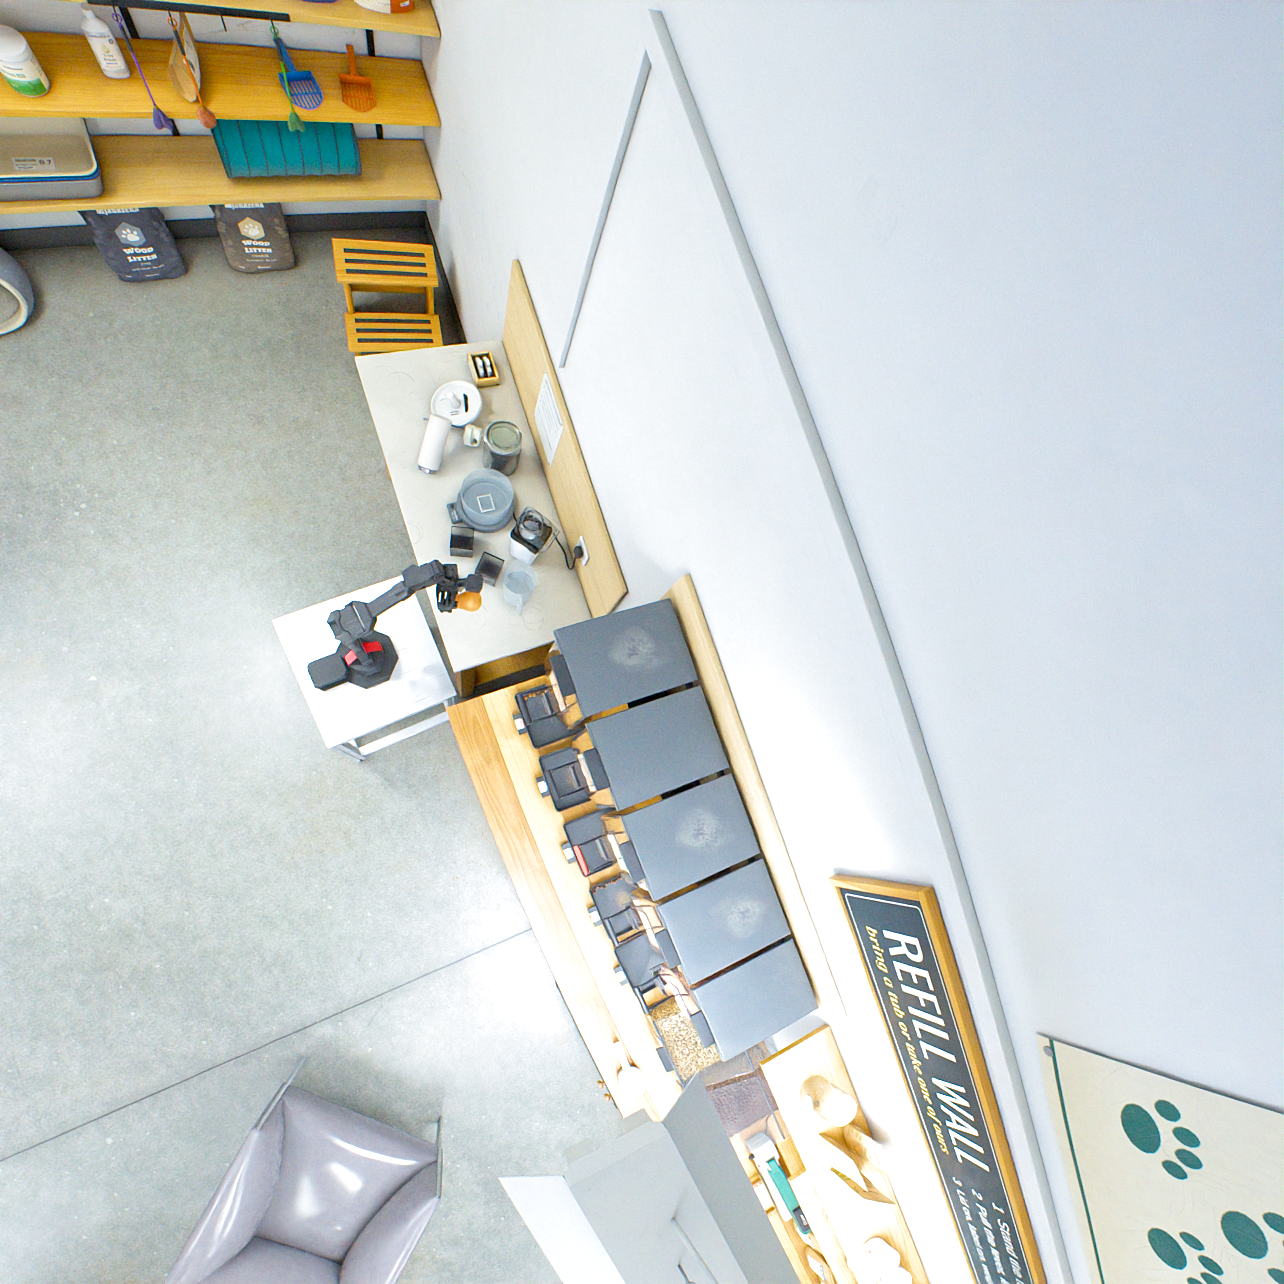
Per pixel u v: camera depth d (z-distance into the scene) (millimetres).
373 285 2376
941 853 1087
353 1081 2505
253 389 2322
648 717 1575
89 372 2023
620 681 1542
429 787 2712
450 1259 2647
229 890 2303
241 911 2323
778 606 1277
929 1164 1599
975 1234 1546
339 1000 2497
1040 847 927
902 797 1171
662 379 1314
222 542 2289
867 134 669
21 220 1797
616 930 2267
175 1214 2131
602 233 1286
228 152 1750
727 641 1518
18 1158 1885
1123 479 617
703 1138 772
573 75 1129
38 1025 1946
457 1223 2675
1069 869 893
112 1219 2021
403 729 2544
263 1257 1856
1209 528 564
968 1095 1316
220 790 2295
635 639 1561
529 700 2137
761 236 892
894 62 600
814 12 645
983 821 1013
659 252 1133
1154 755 714
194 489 2230
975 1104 1305
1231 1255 828
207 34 1556
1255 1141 742
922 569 917
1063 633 760
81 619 2044
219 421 2264
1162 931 787
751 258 925
